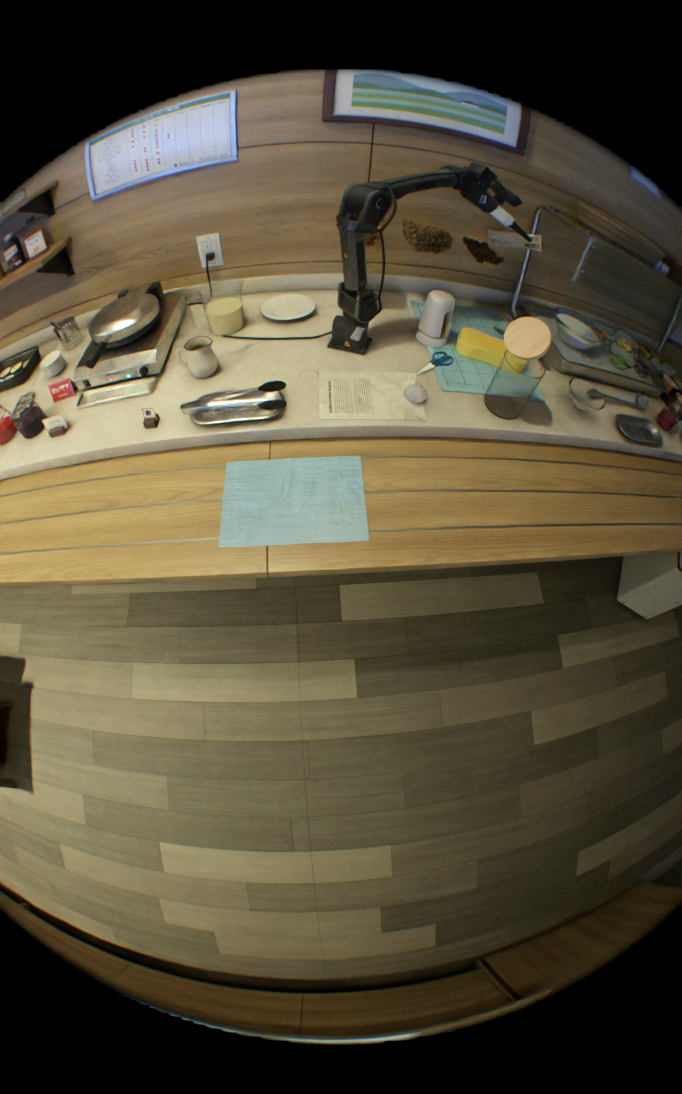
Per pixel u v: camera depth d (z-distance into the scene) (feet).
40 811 3.398
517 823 3.766
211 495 2.461
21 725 3.904
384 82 0.852
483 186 1.746
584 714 4.342
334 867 3.561
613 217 1.903
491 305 3.386
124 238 2.306
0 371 2.840
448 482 2.566
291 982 2.621
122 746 4.008
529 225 2.405
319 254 2.933
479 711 4.392
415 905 3.315
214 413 2.538
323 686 4.484
